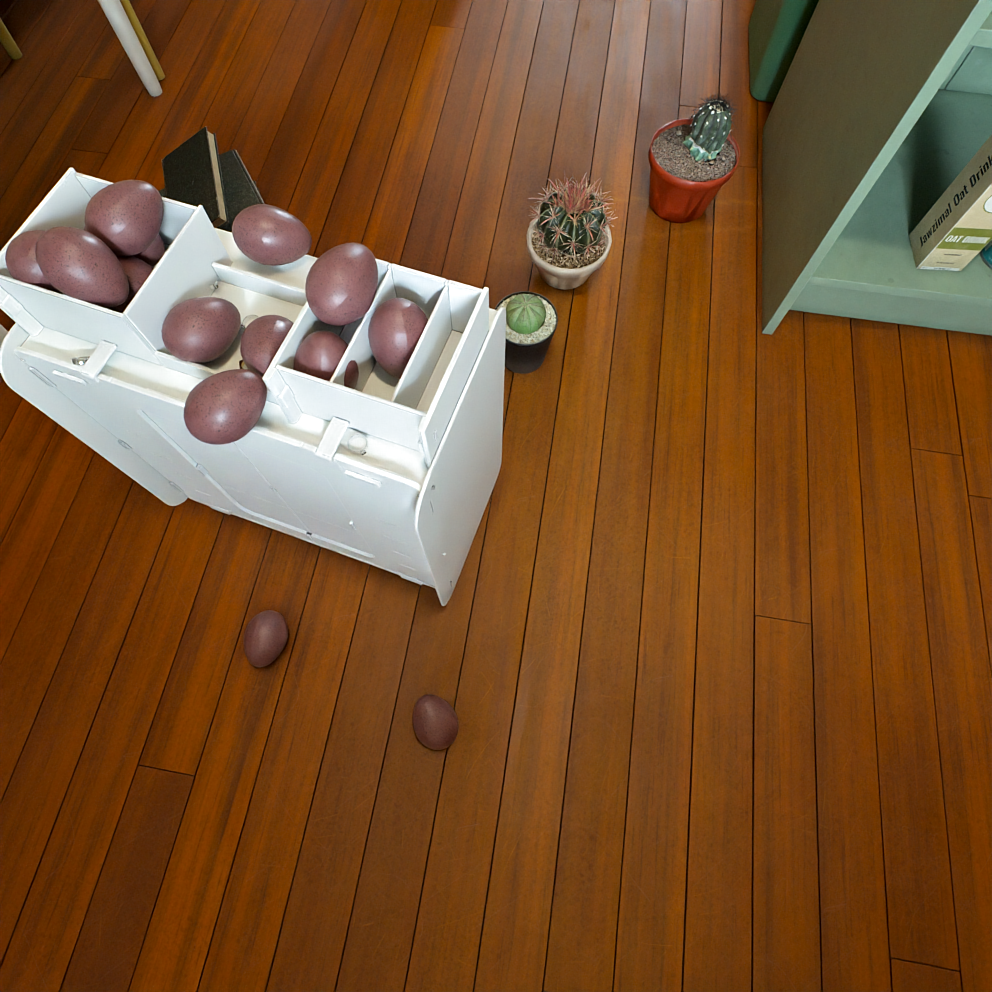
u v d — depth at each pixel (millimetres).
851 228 1045
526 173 1275
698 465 1025
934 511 990
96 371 614
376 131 1325
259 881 810
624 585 951
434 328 585
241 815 839
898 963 769
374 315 571
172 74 1401
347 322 553
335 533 888
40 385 682
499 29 1447
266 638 871
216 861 819
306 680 904
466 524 863
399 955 778
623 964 772
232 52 1427
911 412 1058
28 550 983
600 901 797
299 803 844
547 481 1017
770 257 1136
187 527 994
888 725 872
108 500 1013
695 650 917
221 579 962
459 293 586
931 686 891
